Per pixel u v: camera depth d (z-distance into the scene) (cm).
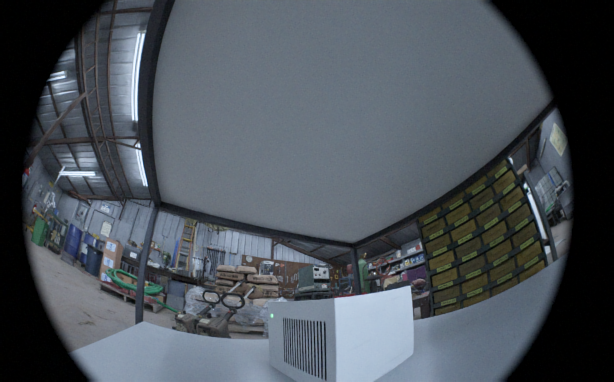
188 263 542.7
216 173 59.2
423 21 16.7
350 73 32.1
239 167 57.4
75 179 302.1
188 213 78.3
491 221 55.1
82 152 255.4
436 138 45.3
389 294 31.8
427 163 55.7
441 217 89.4
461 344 17.6
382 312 28.6
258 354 43.8
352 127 45.1
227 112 39.9
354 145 50.6
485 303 32.7
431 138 45.6
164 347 27.7
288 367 28.1
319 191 70.1
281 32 24.3
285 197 73.1
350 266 505.2
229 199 73.3
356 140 48.9
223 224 86.2
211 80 31.8
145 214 578.6
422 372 15.5
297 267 841.0
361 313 26.3
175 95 32.7
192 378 17.3
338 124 44.5
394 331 27.5
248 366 31.6
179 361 23.0
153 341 28.2
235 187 66.5
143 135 37.0
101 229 408.1
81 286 69.7
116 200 502.4
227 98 36.5
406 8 15.4
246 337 152.2
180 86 31.1
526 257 27.9
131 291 146.9
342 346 21.5
